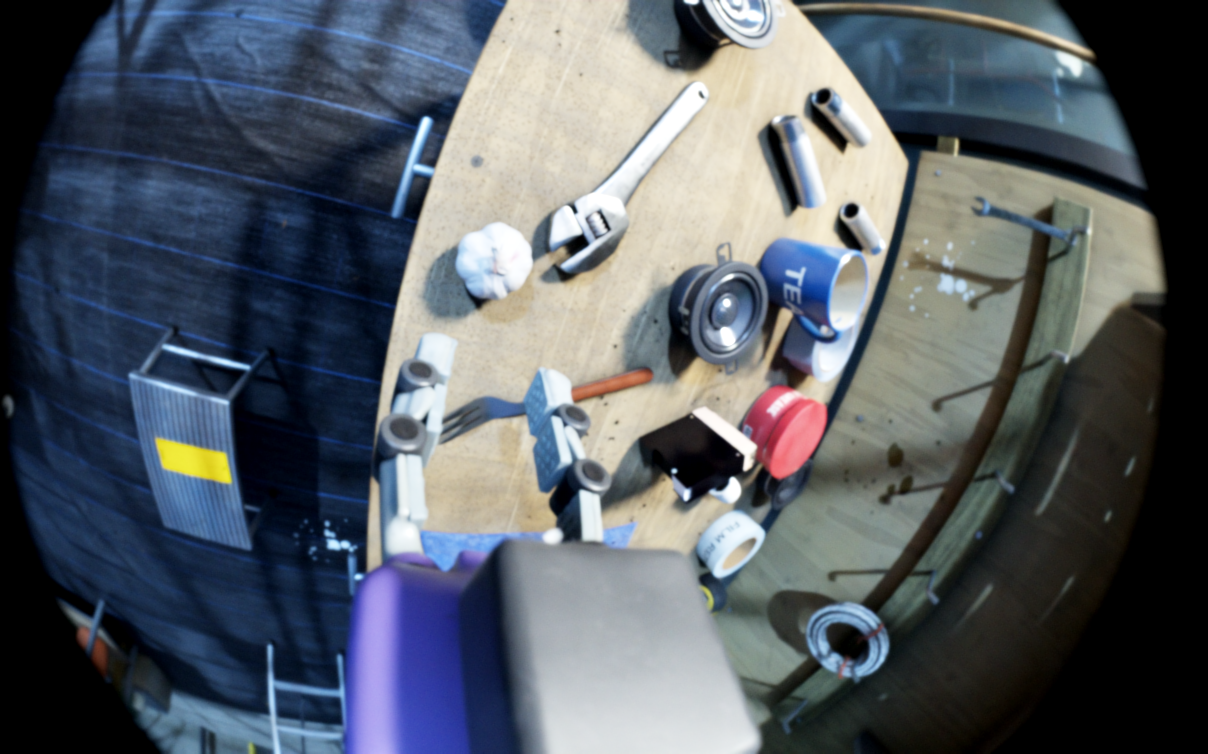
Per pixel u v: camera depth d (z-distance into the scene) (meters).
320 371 1.000
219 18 0.461
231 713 1.241
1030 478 0.241
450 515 0.337
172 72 0.454
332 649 1.394
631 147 0.281
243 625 1.115
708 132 0.301
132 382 0.498
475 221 0.257
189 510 0.650
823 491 0.535
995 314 0.328
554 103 0.245
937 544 0.327
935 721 0.195
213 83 0.553
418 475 0.081
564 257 0.289
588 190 0.281
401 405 0.102
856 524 0.466
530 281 0.289
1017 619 0.177
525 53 0.222
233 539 0.738
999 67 1.044
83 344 0.521
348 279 0.954
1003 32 0.210
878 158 0.418
